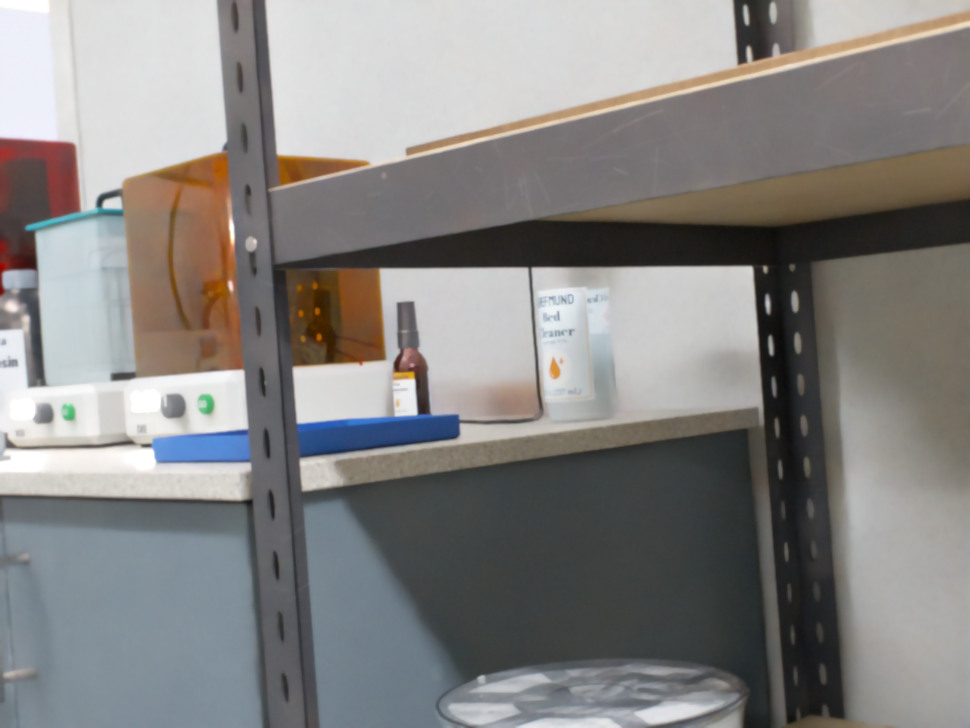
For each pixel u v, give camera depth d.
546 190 0.719
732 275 1.393
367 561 1.031
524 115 1.581
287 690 0.918
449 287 1.681
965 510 1.232
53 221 1.612
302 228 0.863
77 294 1.591
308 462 0.982
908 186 1.056
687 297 1.433
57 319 1.627
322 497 1.005
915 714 1.277
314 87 1.843
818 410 1.311
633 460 1.247
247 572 0.962
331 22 1.812
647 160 0.672
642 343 1.478
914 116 0.573
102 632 1.106
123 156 2.186
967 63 0.556
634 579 1.240
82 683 1.133
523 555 1.145
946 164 0.935
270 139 0.932
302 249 0.864
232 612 0.977
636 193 0.677
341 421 1.254
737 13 1.313
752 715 1.351
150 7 2.110
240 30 0.893
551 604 1.164
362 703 1.021
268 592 0.903
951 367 1.235
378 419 1.226
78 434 1.522
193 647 1.015
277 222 0.880
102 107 2.223
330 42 1.815
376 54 1.753
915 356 1.258
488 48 1.615
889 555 1.287
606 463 1.222
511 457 1.120
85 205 2.275
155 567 1.046
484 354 1.645
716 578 1.323
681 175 0.658
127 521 1.071
